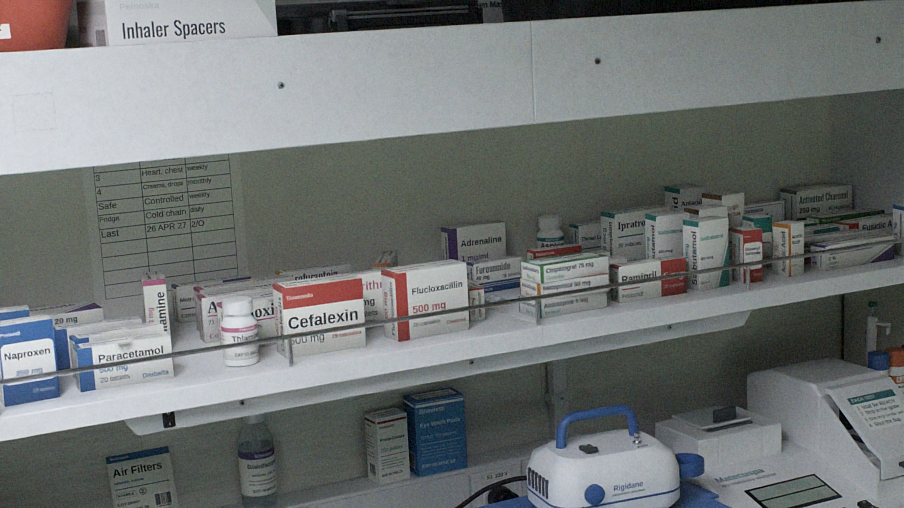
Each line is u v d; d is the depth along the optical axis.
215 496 1.952
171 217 1.862
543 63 1.654
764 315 2.343
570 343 1.767
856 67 1.867
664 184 2.210
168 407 1.508
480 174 2.062
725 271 1.876
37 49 1.443
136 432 1.532
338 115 1.548
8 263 1.778
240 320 1.579
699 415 2.102
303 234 1.951
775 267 1.937
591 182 2.149
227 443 1.949
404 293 1.659
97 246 1.824
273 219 1.928
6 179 1.763
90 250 1.821
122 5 1.455
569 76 1.672
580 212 2.148
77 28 1.781
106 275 1.834
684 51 1.741
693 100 1.757
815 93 1.842
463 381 2.103
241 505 1.952
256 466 1.913
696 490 1.904
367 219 1.991
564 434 1.822
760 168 2.291
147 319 1.671
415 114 1.589
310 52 1.523
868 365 2.156
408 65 1.577
